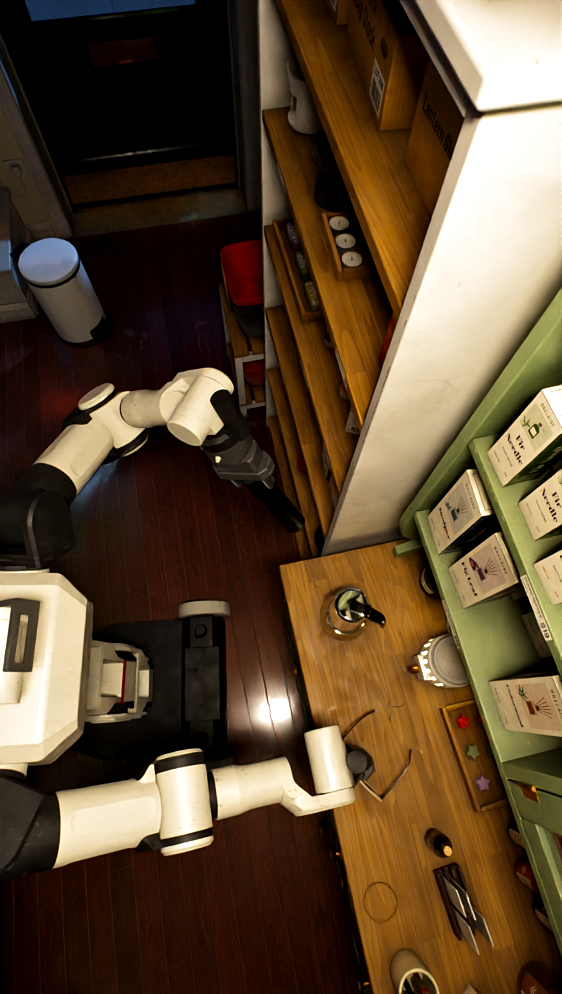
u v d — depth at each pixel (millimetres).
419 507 955
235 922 1712
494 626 889
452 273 501
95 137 2681
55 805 697
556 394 551
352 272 927
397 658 1228
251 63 2314
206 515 2271
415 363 635
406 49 608
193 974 1658
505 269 513
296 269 1339
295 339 1262
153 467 2359
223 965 1668
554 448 581
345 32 782
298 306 1276
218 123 2736
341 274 927
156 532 2238
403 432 812
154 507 2283
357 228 968
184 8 2272
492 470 686
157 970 1661
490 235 466
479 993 971
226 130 2778
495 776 1128
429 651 1133
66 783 1863
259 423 2455
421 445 875
